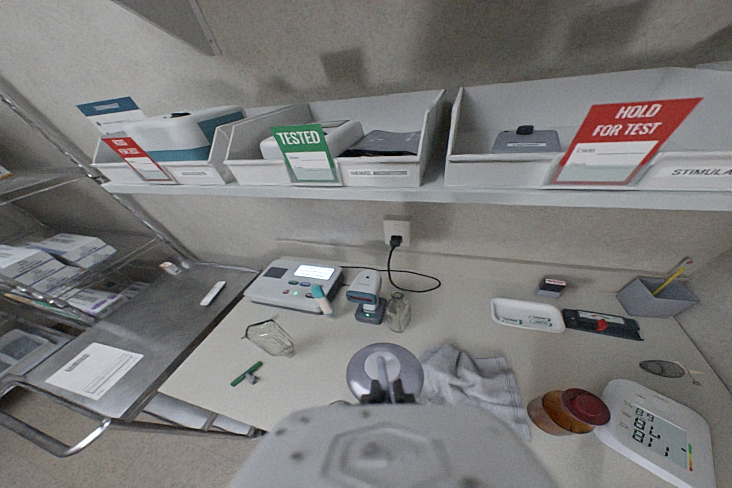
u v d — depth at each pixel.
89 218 1.231
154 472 1.103
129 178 0.419
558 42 0.348
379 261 0.842
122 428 0.590
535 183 0.246
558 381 0.513
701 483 0.344
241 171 0.338
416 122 0.454
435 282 0.775
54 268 0.851
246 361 0.629
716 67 0.289
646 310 0.583
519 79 0.390
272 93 0.508
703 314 0.543
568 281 0.684
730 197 0.204
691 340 0.560
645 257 0.583
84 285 1.337
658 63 0.339
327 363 0.601
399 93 0.448
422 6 0.355
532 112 0.396
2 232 1.522
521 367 0.543
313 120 0.502
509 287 0.726
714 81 0.259
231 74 0.499
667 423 0.415
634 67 0.348
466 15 0.350
